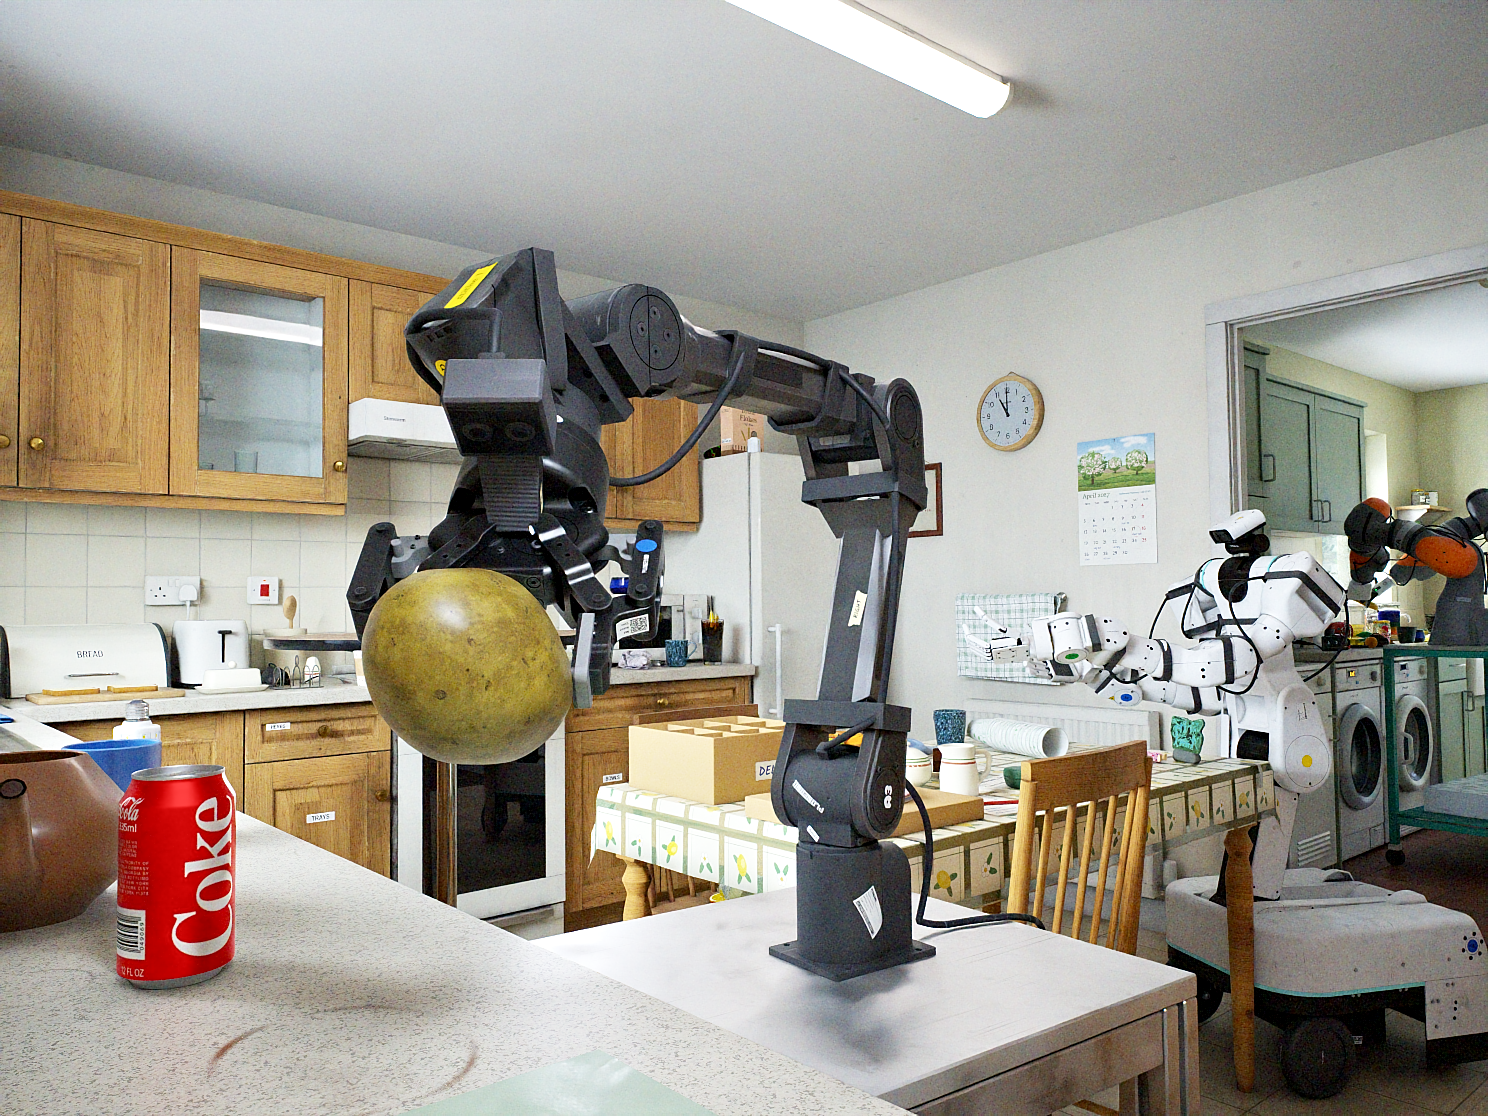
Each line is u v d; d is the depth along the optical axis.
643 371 0.613
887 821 0.793
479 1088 0.489
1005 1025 0.679
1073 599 3.994
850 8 2.337
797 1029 0.677
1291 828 2.675
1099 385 3.928
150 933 0.617
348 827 3.025
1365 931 2.480
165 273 3.027
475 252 4.003
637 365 0.610
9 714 2.332
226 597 3.392
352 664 3.609
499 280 0.544
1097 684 2.909
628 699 3.660
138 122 2.928
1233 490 3.554
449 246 3.936
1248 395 4.081
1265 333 5.398
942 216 3.711
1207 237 3.634
